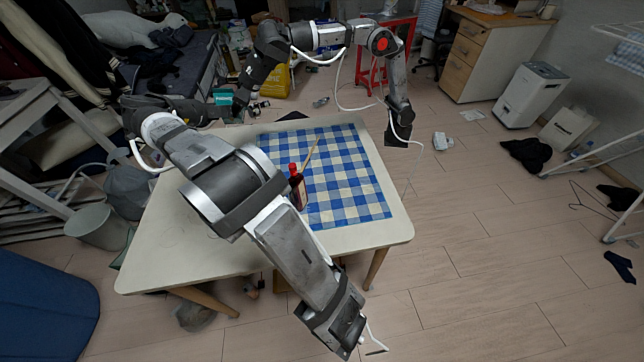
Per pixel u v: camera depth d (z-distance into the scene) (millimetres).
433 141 1938
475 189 1592
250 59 497
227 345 1023
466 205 1504
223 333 1053
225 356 997
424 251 1301
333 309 327
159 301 1146
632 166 1527
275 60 487
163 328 1069
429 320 1077
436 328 1056
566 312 1089
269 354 1000
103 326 1076
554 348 999
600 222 1407
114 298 1157
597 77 1637
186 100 446
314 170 759
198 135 279
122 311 1117
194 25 3133
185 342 1032
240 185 239
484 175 1677
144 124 299
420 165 1753
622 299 1122
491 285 1175
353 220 632
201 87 2345
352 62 3026
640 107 1451
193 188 219
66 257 1302
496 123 2096
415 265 1249
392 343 1021
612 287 1159
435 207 1497
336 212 650
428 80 2666
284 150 827
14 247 1346
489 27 1751
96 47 1219
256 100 2418
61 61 1111
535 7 1939
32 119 1118
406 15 1985
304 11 4779
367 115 2206
